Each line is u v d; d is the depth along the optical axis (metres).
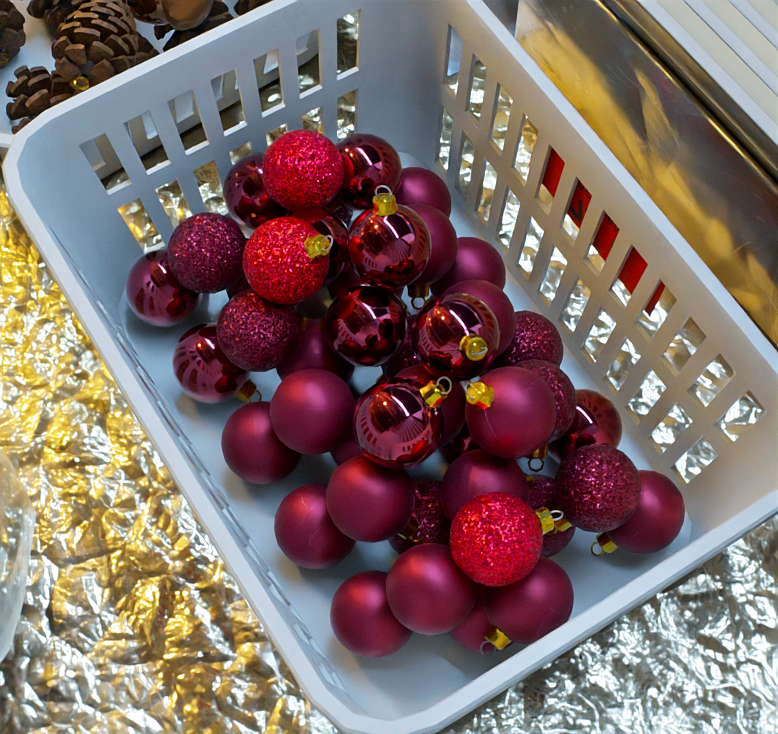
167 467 0.457
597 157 0.510
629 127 0.596
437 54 0.572
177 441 0.471
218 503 0.491
